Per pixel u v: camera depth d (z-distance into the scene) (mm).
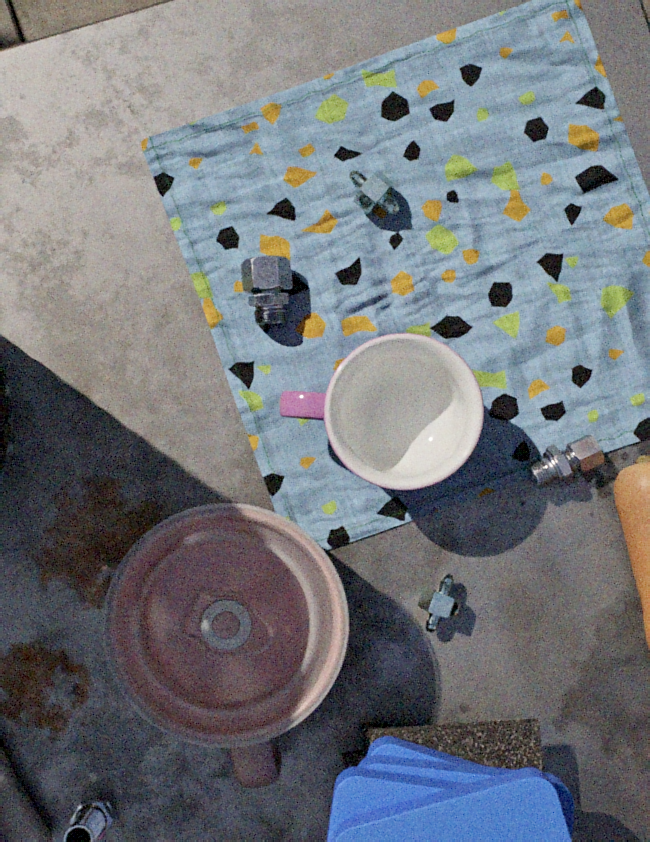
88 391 740
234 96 747
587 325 741
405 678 734
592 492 738
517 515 737
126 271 743
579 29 748
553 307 742
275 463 737
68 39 748
